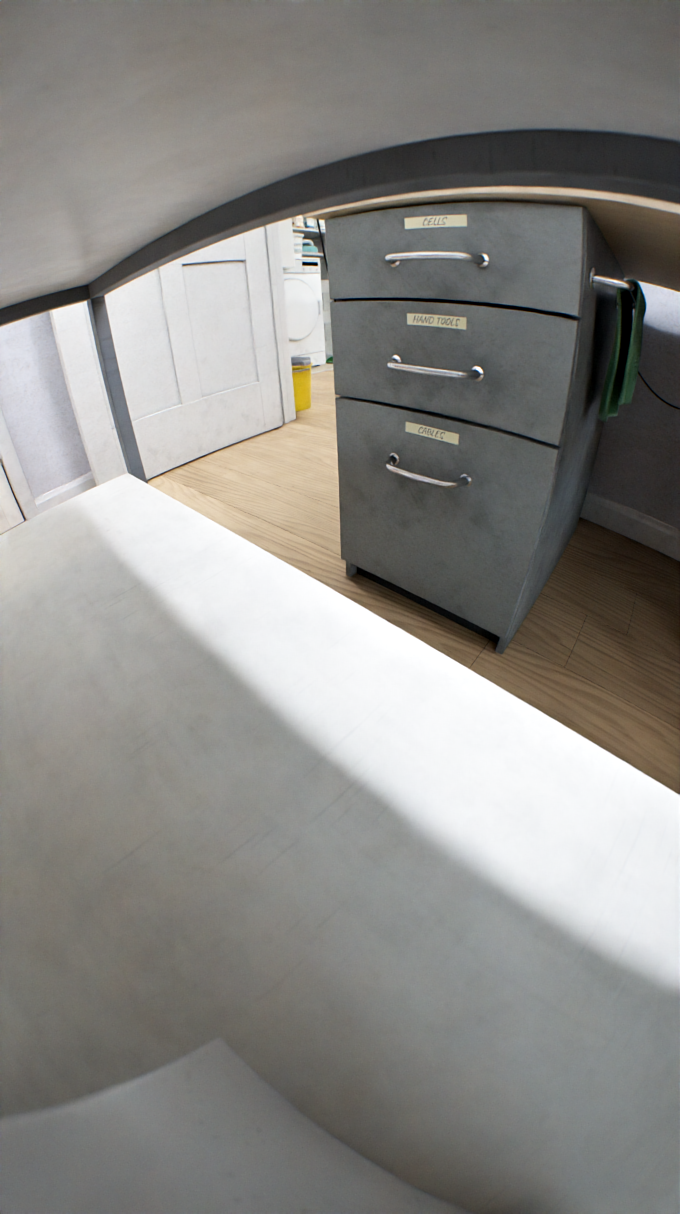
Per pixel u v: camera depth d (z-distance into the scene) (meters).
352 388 0.610
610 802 0.262
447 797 0.297
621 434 0.849
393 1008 0.174
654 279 0.487
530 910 0.212
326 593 0.508
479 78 0.073
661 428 0.753
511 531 0.543
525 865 0.240
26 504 1.231
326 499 1.197
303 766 0.332
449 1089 0.117
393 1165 0.072
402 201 0.359
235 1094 0.102
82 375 1.079
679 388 0.662
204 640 0.459
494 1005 0.162
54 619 0.505
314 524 1.087
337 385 0.627
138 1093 0.064
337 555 0.968
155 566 0.584
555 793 0.282
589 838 0.244
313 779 0.322
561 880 0.224
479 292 0.387
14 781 0.315
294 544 1.018
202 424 1.506
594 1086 0.085
